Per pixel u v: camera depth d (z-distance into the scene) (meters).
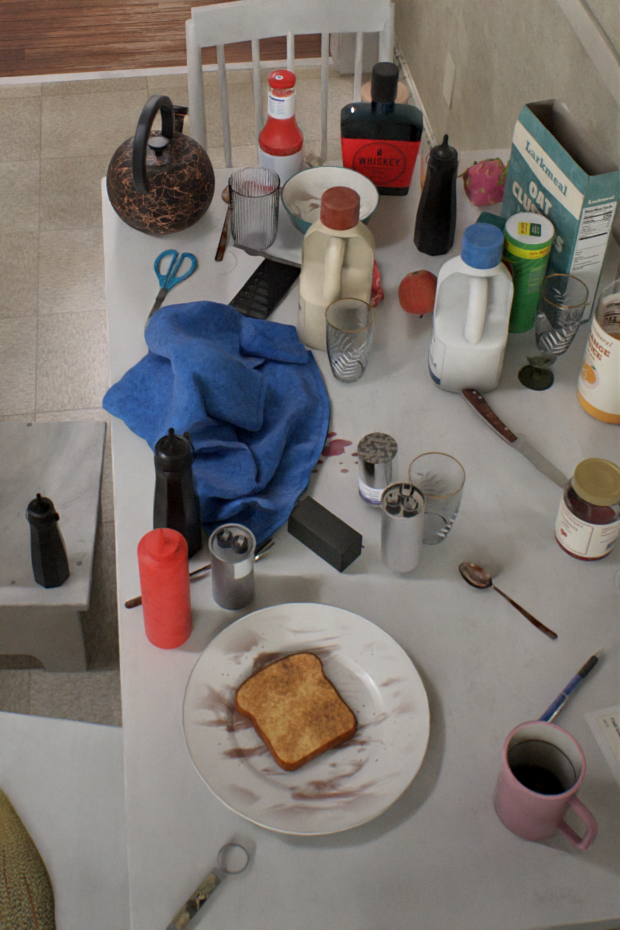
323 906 1.248
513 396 1.762
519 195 1.874
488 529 1.592
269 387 1.771
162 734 1.386
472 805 1.325
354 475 1.658
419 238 1.976
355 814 1.299
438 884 1.264
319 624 1.470
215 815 1.318
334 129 3.531
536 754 1.326
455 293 1.715
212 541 1.465
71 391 2.784
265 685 1.410
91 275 3.073
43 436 2.361
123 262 1.979
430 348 1.768
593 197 1.703
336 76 3.735
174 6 4.045
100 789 1.640
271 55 3.823
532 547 1.571
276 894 1.257
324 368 1.804
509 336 1.852
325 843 1.295
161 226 1.984
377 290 1.913
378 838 1.299
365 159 2.057
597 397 1.701
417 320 1.878
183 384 1.630
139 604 1.508
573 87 2.218
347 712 1.386
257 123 2.469
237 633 1.459
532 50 2.427
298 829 1.285
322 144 2.516
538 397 1.761
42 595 2.099
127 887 1.546
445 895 1.256
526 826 1.277
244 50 3.845
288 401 1.736
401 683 1.413
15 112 3.598
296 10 2.360
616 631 1.481
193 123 2.437
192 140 2.019
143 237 2.024
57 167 3.402
